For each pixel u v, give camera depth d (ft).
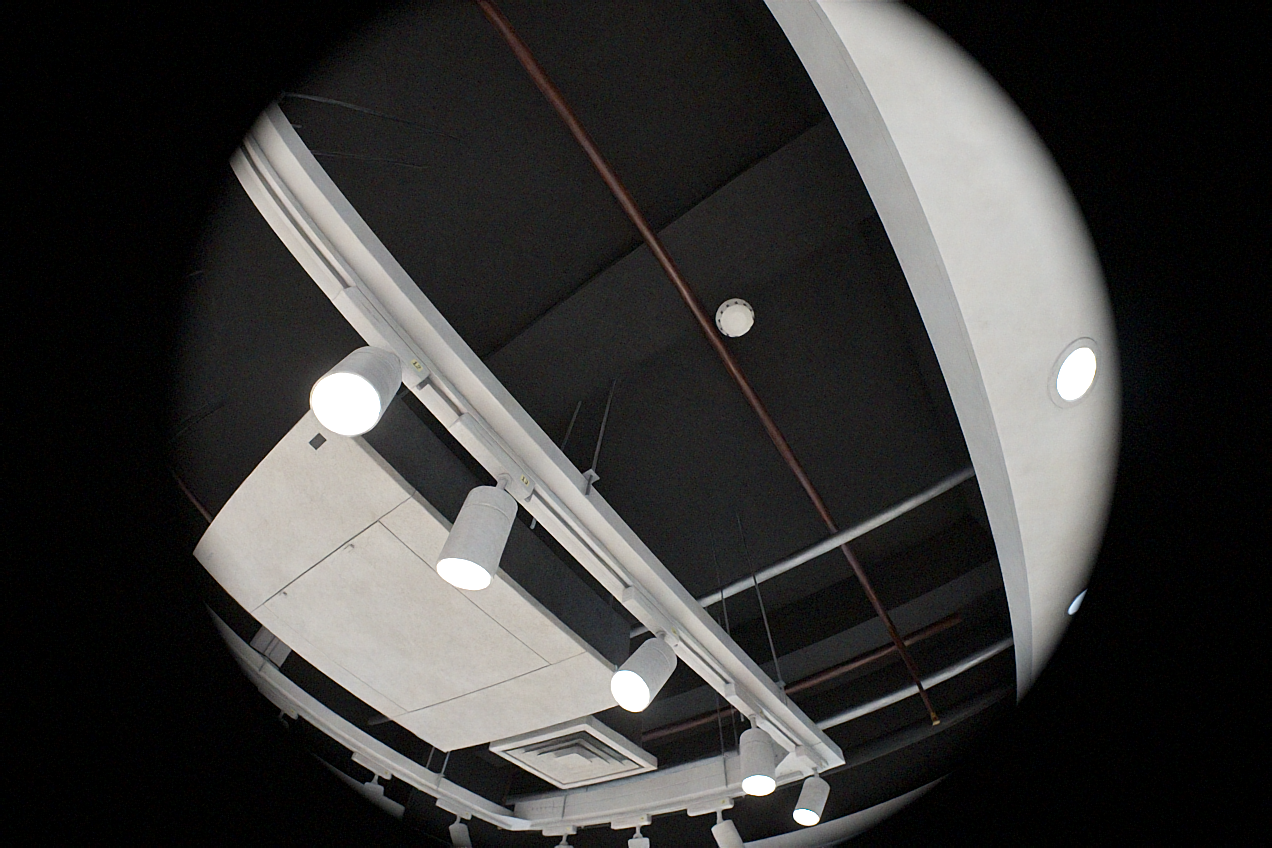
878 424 5.764
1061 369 2.005
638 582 3.070
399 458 3.396
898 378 5.461
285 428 6.055
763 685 3.667
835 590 7.001
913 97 1.531
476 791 8.093
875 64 1.488
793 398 5.627
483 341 5.390
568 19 3.850
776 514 6.477
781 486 6.248
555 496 2.741
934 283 2.015
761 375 5.497
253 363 5.588
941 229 1.758
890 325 5.158
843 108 1.807
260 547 3.500
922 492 4.800
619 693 2.518
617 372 4.549
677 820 7.975
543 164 4.489
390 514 3.226
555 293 5.106
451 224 4.774
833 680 8.449
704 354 5.393
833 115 1.933
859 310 5.092
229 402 5.887
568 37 3.930
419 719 4.707
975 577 5.832
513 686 4.217
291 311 5.245
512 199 4.652
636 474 6.219
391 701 4.558
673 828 7.853
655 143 4.378
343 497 3.173
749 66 4.013
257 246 4.857
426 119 4.276
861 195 3.721
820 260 4.855
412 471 3.447
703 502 6.409
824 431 5.831
